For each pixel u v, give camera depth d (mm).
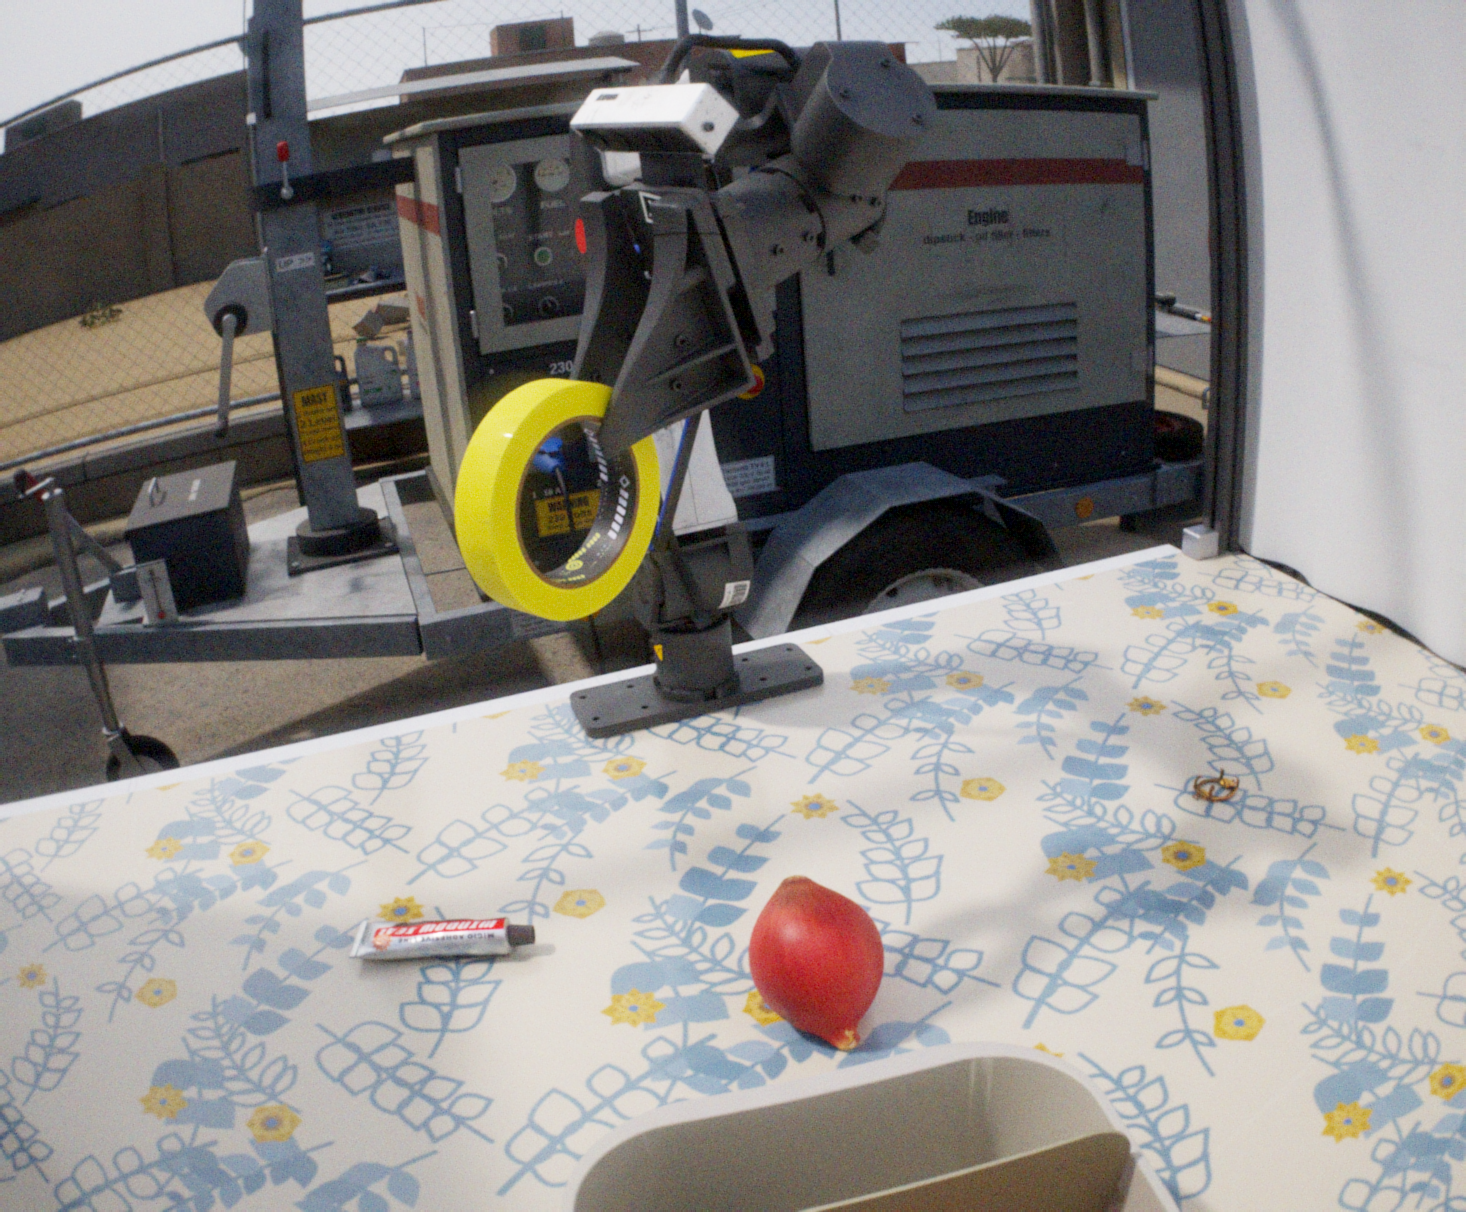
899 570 2311
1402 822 714
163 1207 474
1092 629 1039
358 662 3272
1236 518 1163
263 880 768
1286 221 1000
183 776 911
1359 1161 448
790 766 871
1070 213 2467
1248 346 1115
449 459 2648
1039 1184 370
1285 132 958
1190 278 5469
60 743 2902
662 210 518
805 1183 446
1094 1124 410
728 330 554
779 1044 608
